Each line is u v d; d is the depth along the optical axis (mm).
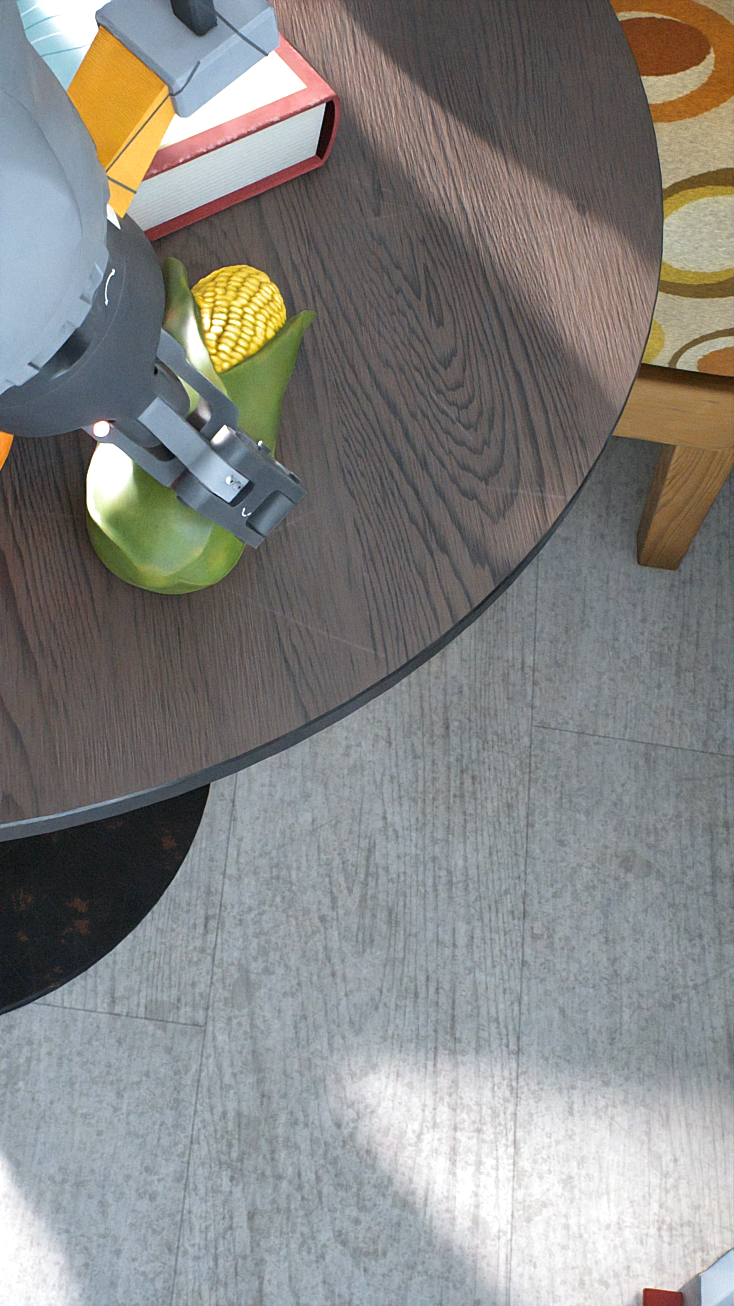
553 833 1331
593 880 1318
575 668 1399
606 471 1490
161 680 706
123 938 1235
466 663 1387
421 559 749
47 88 490
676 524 1399
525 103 878
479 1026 1255
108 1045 1211
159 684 705
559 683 1390
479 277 823
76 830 1254
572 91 886
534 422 790
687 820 1352
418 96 869
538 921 1297
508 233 838
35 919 1224
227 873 1280
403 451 772
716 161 1100
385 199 836
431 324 806
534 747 1362
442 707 1366
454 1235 1187
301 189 832
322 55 873
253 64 553
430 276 819
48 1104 1188
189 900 1266
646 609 1433
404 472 768
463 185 847
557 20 907
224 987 1241
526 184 853
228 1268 1157
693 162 1100
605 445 790
